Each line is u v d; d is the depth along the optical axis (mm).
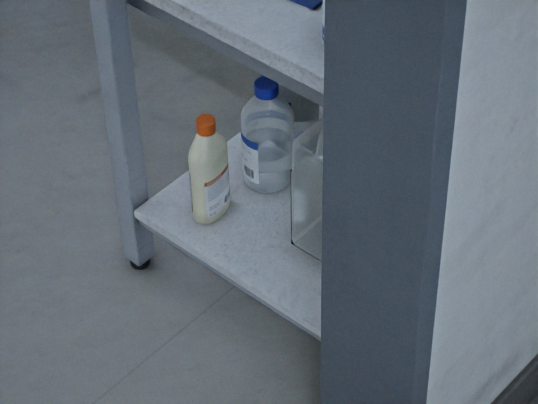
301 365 2322
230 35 1801
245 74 2942
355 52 1499
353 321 1806
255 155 2344
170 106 2866
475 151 1609
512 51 1559
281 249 2297
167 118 2836
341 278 1769
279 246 2303
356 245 1703
